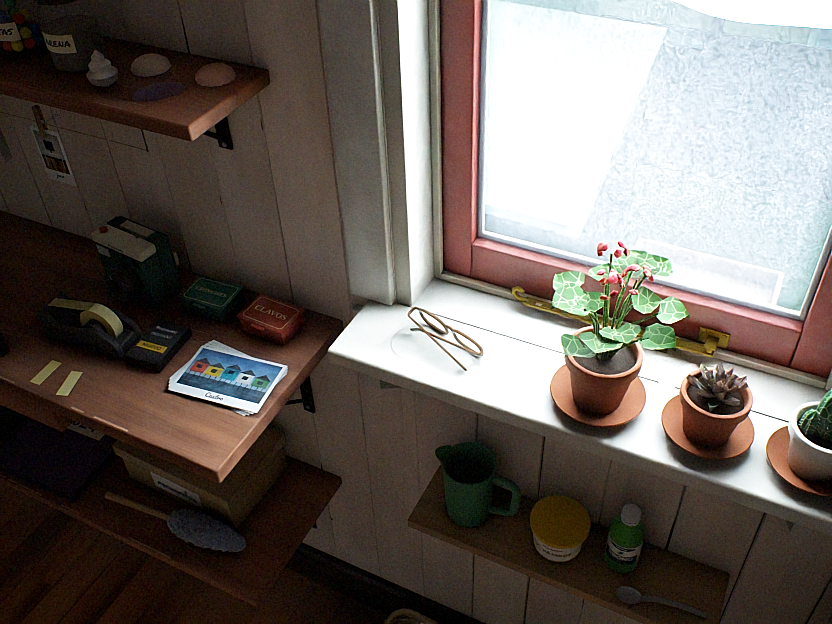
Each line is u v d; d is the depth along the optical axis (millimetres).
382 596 1849
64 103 1056
